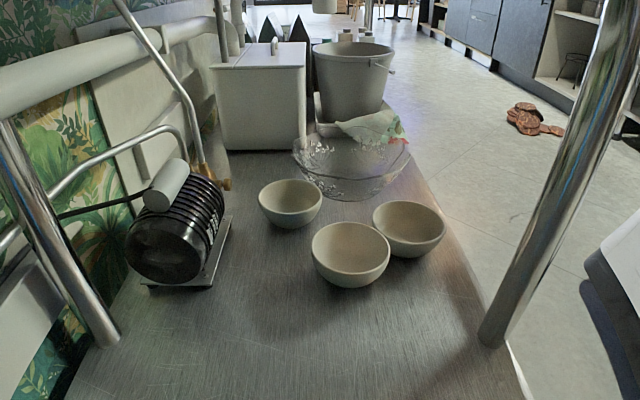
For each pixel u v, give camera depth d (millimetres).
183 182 496
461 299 491
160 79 735
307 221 614
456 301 488
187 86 903
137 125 638
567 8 1628
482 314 467
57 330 417
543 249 322
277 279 529
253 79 793
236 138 879
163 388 385
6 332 306
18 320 325
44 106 401
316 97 1187
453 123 1544
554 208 298
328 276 485
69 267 350
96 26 492
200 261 462
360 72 909
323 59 928
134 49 453
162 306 487
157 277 478
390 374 400
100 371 399
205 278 508
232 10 903
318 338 443
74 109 462
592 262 682
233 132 869
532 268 338
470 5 2570
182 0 863
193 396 379
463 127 1505
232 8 900
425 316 468
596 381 543
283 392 384
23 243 368
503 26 2120
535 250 327
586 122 252
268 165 837
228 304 491
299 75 790
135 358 417
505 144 1360
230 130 866
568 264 793
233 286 519
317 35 3704
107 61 390
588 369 565
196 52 970
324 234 555
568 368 572
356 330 452
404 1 7614
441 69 2399
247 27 1144
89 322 393
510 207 997
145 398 374
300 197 684
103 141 538
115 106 560
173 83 504
